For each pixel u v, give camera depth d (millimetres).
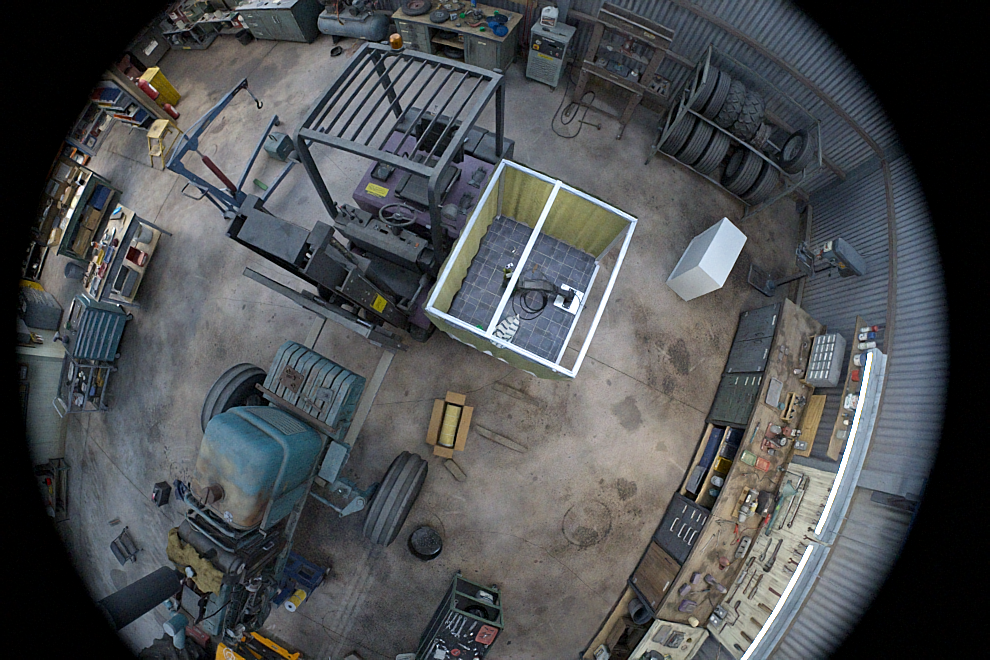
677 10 2640
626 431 3951
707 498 3389
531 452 3932
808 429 2866
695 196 4215
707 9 2413
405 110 2044
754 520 2955
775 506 2752
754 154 3394
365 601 3755
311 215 4175
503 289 3277
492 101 4324
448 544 3834
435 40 3889
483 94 2033
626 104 4340
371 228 3007
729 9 2255
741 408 3326
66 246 3479
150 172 4288
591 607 3752
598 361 4033
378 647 3688
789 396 3057
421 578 3792
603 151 4259
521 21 3754
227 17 3782
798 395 2964
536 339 3238
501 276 3288
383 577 3789
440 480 3902
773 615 1412
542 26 3423
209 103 4393
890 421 1920
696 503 3371
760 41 2384
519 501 3882
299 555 3714
